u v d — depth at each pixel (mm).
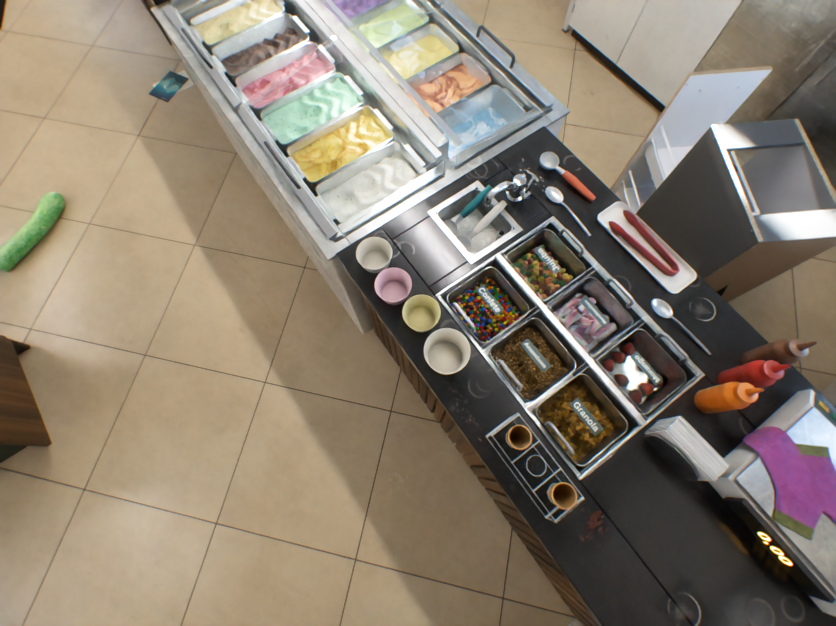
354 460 1871
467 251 1210
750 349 1107
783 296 2115
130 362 2031
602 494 992
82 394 1982
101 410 1955
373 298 1166
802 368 1994
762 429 977
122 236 2267
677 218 1680
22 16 2847
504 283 1210
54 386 1996
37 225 2205
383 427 1917
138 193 2359
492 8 2834
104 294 2153
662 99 2390
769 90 1940
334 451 1884
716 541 957
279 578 1720
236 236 2261
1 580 1727
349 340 2058
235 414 1944
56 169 2420
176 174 2400
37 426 1795
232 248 2236
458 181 1294
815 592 865
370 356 2030
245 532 1778
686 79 1567
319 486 1836
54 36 2781
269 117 1477
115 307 2128
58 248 2246
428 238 1228
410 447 1887
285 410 1948
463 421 1052
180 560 1745
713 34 2002
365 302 1562
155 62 2695
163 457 1883
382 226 1243
